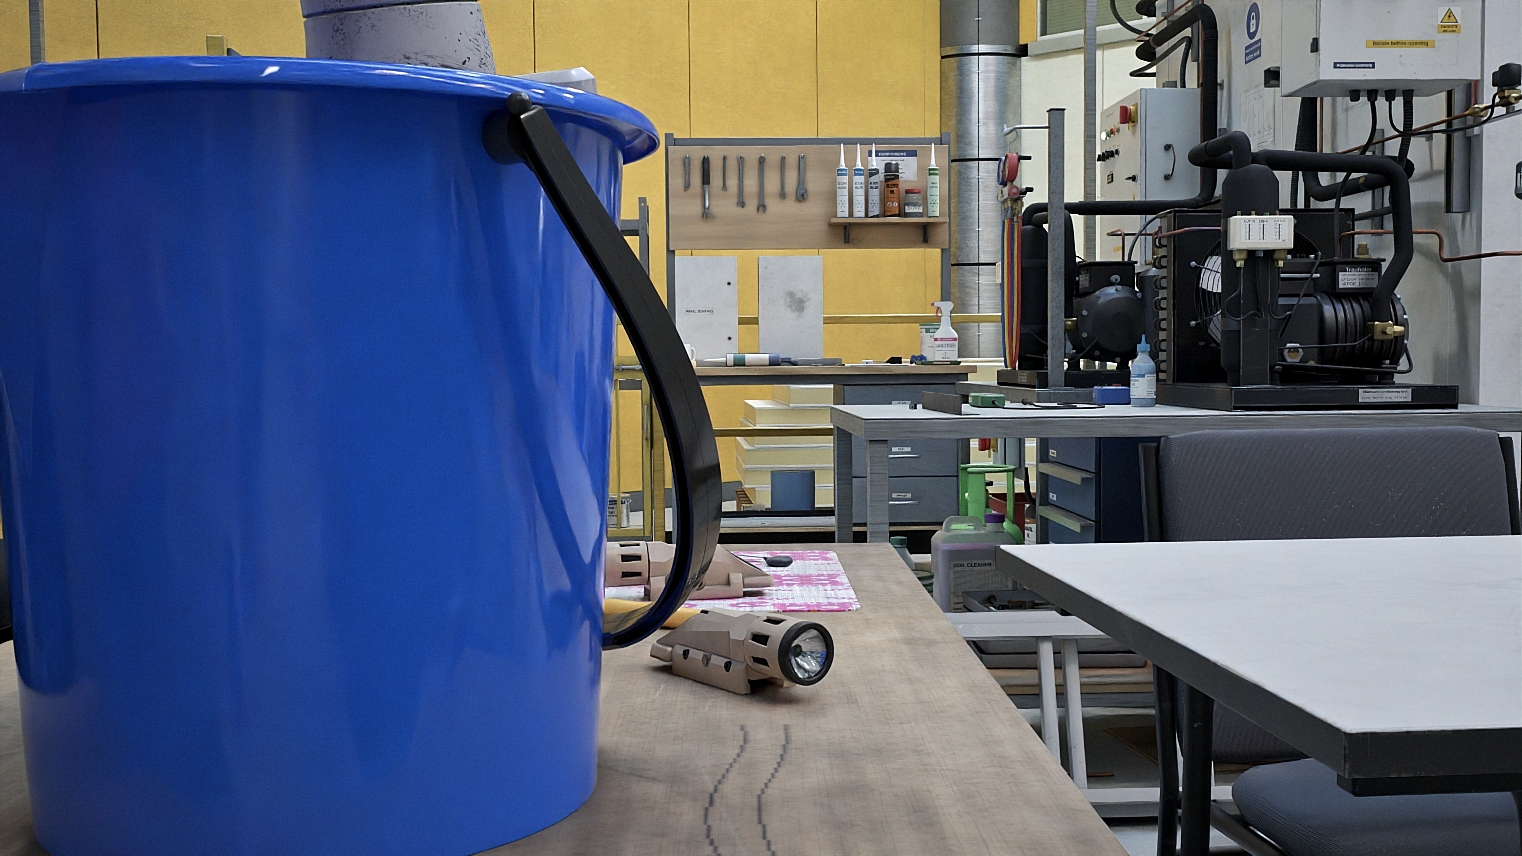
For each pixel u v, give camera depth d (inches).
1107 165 216.06
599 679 23.63
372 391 19.29
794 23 380.75
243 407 18.91
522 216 20.40
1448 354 139.41
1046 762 25.09
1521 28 132.50
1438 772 27.15
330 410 19.12
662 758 25.57
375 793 19.82
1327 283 128.84
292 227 18.77
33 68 18.22
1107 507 149.55
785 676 29.30
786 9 378.37
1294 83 130.50
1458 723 27.46
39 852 20.97
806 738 26.82
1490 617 38.27
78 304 19.10
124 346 18.94
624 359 255.72
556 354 21.18
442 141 19.44
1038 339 188.90
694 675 31.66
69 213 18.99
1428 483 66.41
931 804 22.81
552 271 20.97
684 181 251.42
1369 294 128.05
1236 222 120.71
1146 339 173.75
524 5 317.23
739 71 366.33
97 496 19.32
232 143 18.56
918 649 34.80
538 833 21.60
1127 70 404.70
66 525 19.62
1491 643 34.89
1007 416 117.31
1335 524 65.62
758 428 258.08
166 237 18.69
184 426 18.93
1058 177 169.38
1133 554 50.83
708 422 21.24
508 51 314.45
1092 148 234.10
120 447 19.12
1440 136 140.62
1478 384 134.14
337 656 19.46
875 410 131.90
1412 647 34.51
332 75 18.19
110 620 19.47
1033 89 424.12
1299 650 34.29
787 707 29.19
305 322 18.93
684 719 28.30
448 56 22.80
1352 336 126.87
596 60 332.34
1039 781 23.99
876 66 405.77
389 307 19.28
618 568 41.37
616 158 22.75
